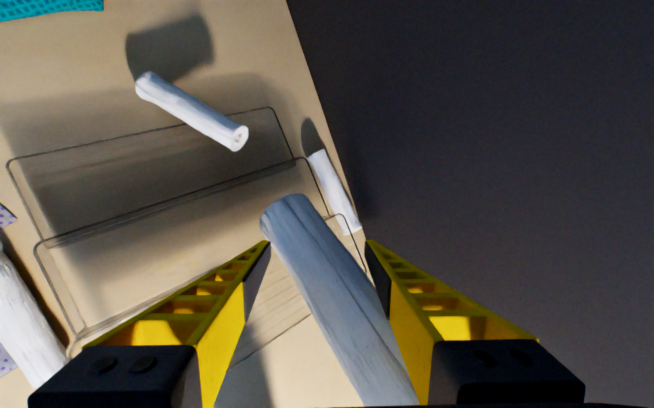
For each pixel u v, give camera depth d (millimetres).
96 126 349
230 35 451
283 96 482
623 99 211
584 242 256
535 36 242
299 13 493
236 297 92
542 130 257
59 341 295
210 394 70
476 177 320
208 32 434
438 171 358
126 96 369
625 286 241
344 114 474
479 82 289
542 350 62
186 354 60
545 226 278
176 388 54
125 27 380
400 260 121
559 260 276
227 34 449
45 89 330
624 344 254
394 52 360
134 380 53
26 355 270
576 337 284
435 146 351
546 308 299
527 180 279
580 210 251
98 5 356
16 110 315
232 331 88
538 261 292
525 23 245
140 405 51
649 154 208
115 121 359
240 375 388
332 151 516
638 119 208
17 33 325
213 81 427
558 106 243
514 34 254
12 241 299
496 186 305
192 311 85
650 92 200
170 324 73
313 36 481
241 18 465
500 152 292
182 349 61
